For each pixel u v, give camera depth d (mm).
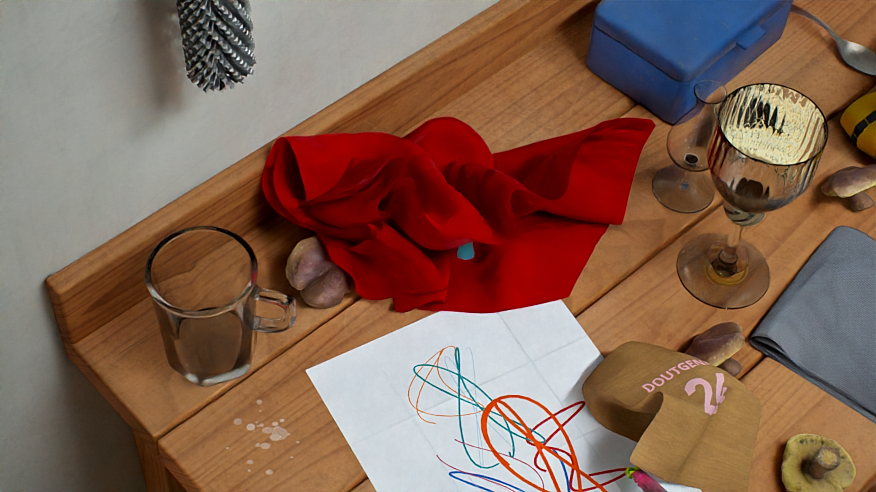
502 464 1068
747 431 1084
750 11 1269
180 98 1046
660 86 1257
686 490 1063
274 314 1138
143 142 1047
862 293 1172
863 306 1167
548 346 1133
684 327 1152
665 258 1193
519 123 1275
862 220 1229
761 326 1142
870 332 1153
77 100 970
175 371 1102
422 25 1211
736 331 1112
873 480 1090
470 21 1249
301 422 1081
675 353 1084
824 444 1076
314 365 1112
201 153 1105
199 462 1056
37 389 1149
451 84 1263
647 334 1146
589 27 1353
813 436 1079
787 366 1133
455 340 1132
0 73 905
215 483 1046
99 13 933
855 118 1254
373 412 1088
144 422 1074
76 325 1094
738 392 1078
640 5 1266
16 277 1042
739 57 1294
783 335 1131
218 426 1075
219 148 1118
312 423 1081
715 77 1277
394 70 1209
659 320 1155
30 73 923
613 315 1155
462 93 1287
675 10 1264
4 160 957
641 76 1268
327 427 1079
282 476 1053
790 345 1131
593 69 1310
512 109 1285
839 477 1062
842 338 1148
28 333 1094
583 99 1297
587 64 1313
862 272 1177
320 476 1054
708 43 1242
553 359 1126
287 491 1046
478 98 1291
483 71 1288
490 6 1265
